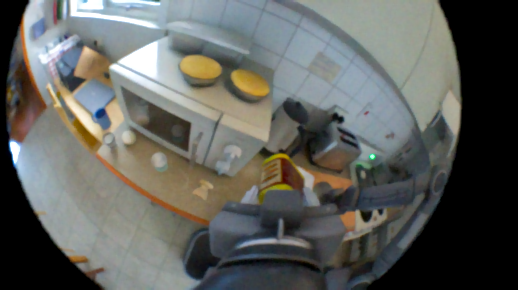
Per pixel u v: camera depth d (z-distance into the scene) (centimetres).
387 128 57.9
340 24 18.8
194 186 39.6
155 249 56.2
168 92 29.4
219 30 44.5
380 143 66.8
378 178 54.4
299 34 49.3
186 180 40.2
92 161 83.2
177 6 53.7
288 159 22.4
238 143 30.9
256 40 56.0
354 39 19.2
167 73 33.5
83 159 78.0
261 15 48.9
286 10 44.9
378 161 68.0
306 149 65.7
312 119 72.6
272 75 50.5
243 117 30.8
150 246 56.5
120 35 70.3
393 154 68.0
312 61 54.0
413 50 11.8
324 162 54.2
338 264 49.7
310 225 6.8
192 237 70.3
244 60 52.3
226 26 55.2
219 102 31.9
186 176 41.2
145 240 58.9
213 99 32.0
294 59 56.3
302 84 62.2
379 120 57.6
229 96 34.4
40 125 51.1
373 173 61.3
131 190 86.5
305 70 57.7
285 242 5.1
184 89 31.4
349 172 60.7
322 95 62.3
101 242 32.9
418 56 11.2
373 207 16.3
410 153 58.6
